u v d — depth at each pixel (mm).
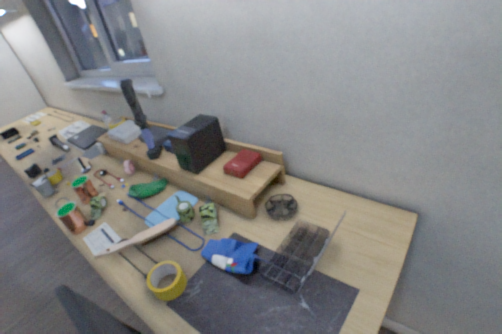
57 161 1529
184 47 979
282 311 616
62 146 1638
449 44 496
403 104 628
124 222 973
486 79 490
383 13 538
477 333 894
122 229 943
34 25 1773
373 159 775
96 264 825
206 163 998
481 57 476
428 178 694
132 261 815
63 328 1497
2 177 3466
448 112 570
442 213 722
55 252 2055
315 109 802
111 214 1024
